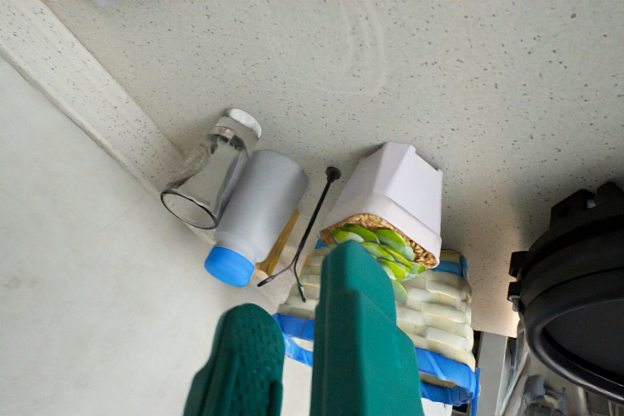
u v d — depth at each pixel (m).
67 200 0.340
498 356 2.428
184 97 0.340
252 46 0.267
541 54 0.203
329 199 0.388
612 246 0.220
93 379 0.366
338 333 0.103
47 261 0.330
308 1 0.226
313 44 0.249
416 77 0.241
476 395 0.342
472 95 0.237
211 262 0.318
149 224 0.407
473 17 0.200
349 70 0.255
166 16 0.273
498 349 2.451
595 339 0.306
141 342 0.405
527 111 0.232
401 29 0.219
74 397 0.353
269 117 0.321
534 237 0.322
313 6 0.227
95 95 0.339
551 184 0.270
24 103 0.311
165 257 0.424
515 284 0.302
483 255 0.370
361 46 0.237
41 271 0.326
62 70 0.317
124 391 0.392
